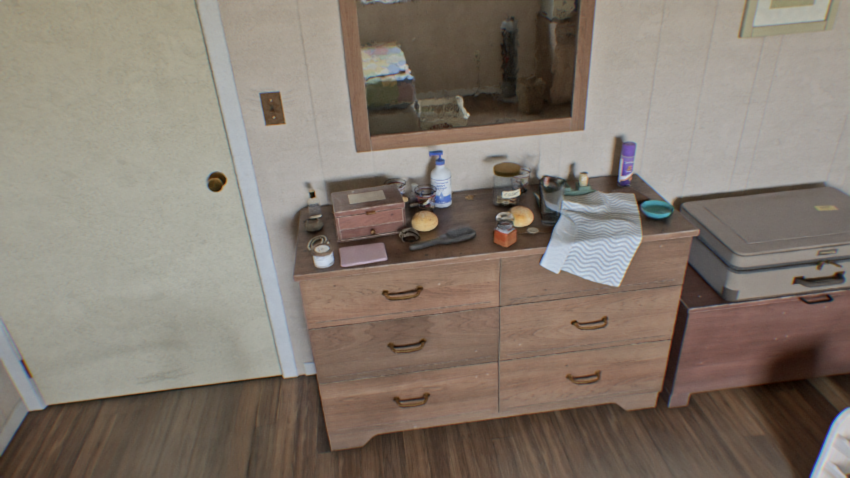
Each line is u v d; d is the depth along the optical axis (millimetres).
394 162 2159
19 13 1780
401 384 2079
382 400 2106
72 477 2194
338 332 1933
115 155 2025
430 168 2188
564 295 1971
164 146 2030
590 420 2285
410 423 2179
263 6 1848
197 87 1947
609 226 1912
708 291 2133
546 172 2255
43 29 1809
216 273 2300
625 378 2200
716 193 2396
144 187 2093
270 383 2562
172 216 2160
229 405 2462
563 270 1920
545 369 2128
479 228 1979
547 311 1996
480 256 1839
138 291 2297
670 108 2187
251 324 2438
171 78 1923
